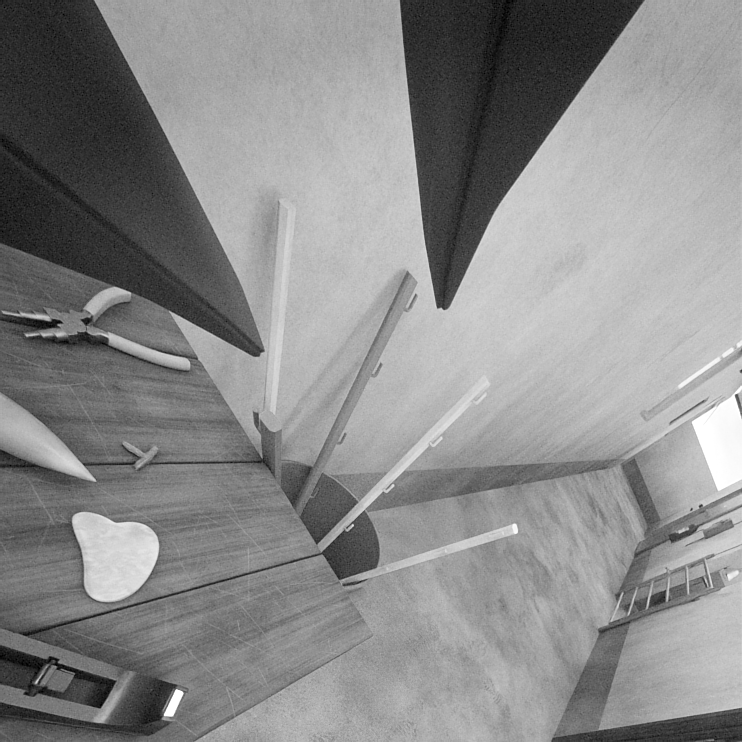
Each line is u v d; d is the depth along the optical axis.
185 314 0.056
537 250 0.812
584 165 0.678
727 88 0.692
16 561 0.290
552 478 4.499
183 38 0.331
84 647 0.305
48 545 0.307
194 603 0.376
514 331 1.059
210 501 0.420
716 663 2.332
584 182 0.713
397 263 0.655
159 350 0.429
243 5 0.332
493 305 0.903
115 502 0.351
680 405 4.716
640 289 1.240
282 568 0.463
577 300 1.089
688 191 0.906
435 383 1.086
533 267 0.855
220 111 0.382
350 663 1.501
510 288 0.879
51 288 0.364
